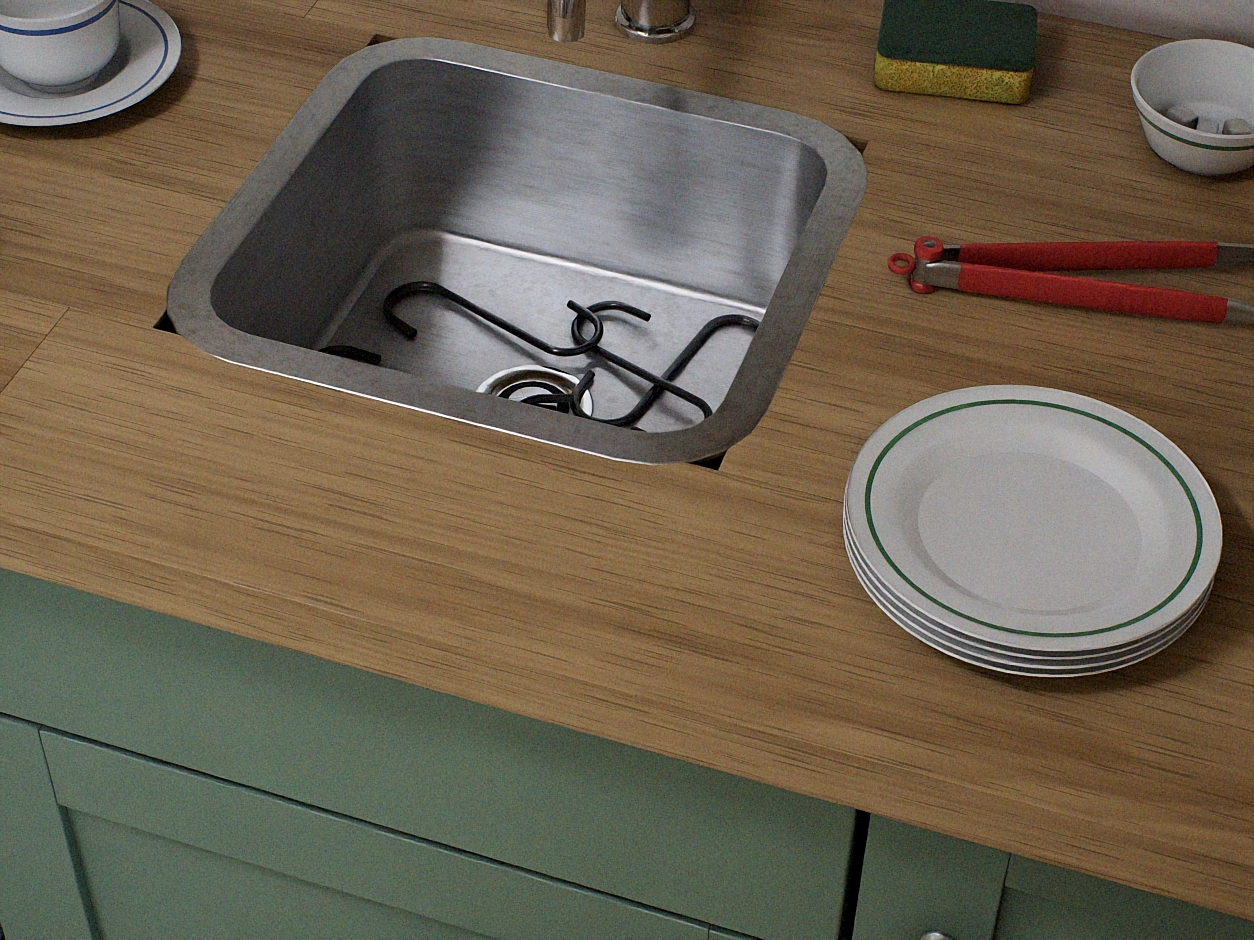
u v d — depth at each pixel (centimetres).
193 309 125.0
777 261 144.2
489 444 118.0
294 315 139.4
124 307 125.2
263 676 121.4
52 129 136.6
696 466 117.2
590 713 108.4
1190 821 101.7
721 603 110.5
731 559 112.6
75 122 134.3
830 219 131.7
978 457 114.6
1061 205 133.2
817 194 138.0
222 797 130.7
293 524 113.7
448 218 151.1
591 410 140.0
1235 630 109.9
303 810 128.9
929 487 113.0
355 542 112.9
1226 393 121.9
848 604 110.6
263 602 111.0
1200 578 107.4
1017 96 139.6
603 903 125.1
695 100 139.7
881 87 140.7
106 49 136.9
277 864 133.6
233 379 121.2
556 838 122.4
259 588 110.6
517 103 142.7
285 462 116.8
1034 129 138.4
